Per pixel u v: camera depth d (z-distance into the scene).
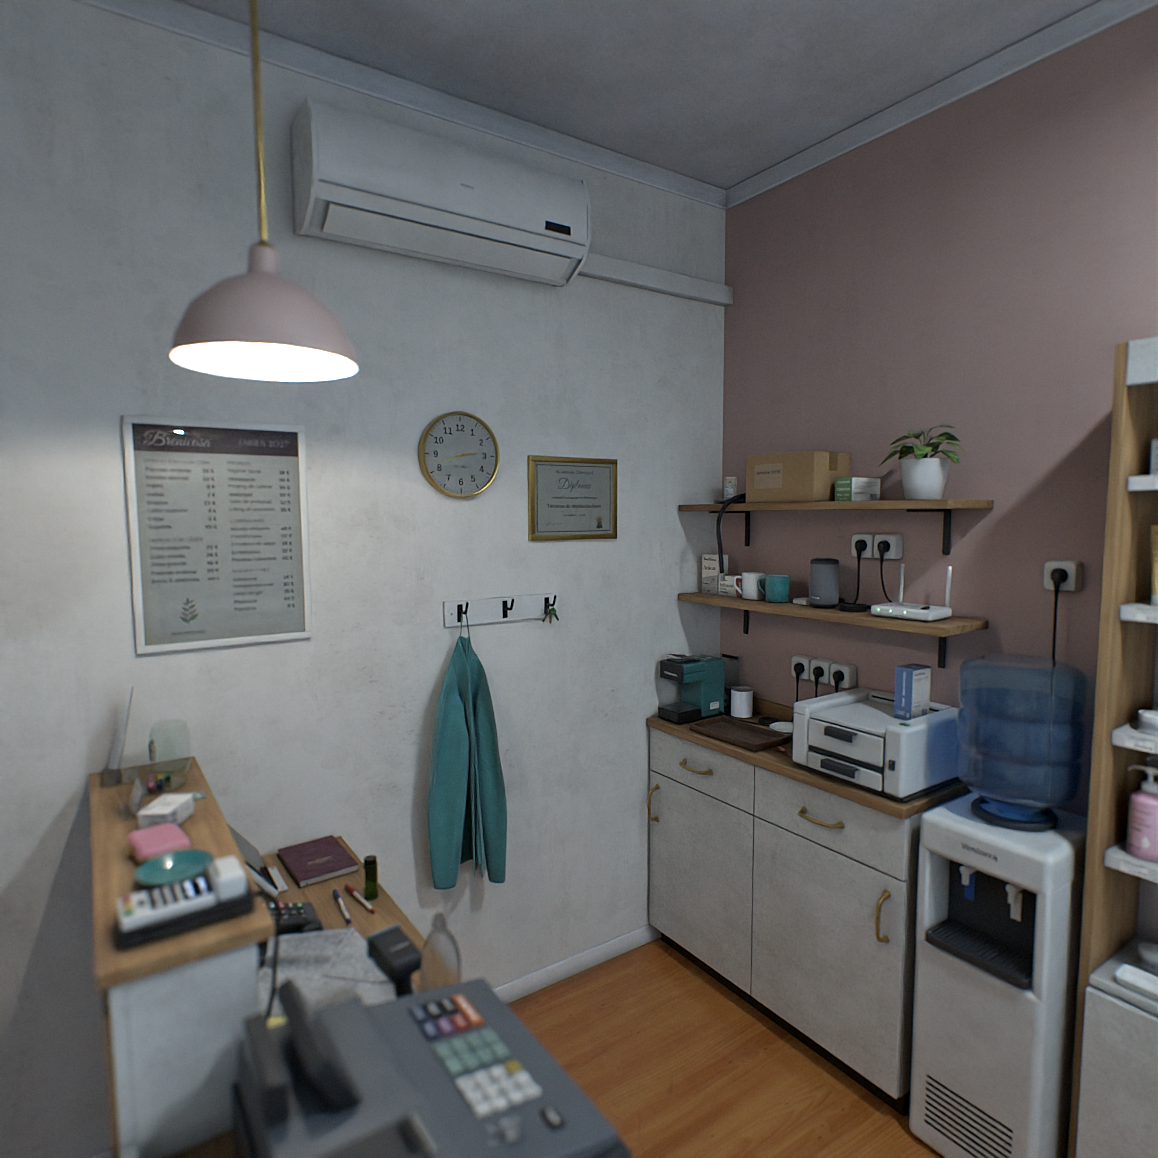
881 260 2.273
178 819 1.450
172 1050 1.045
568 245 2.189
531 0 1.717
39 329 1.646
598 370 2.515
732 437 2.829
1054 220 1.871
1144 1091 1.550
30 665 1.680
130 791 1.632
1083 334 1.832
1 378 1.614
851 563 2.421
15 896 1.695
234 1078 1.096
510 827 2.446
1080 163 1.817
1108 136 1.765
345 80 1.968
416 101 2.079
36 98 1.614
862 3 1.733
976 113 2.015
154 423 1.768
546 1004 2.474
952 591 2.144
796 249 2.534
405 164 1.882
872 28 1.823
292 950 1.518
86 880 1.772
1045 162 1.881
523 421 2.363
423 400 2.168
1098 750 1.602
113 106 1.694
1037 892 1.637
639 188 2.558
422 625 2.217
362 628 2.113
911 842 1.911
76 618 1.723
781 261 2.590
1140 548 1.632
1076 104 1.817
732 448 2.832
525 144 2.290
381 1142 0.857
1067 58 1.828
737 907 2.415
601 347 2.515
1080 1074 1.668
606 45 1.883
